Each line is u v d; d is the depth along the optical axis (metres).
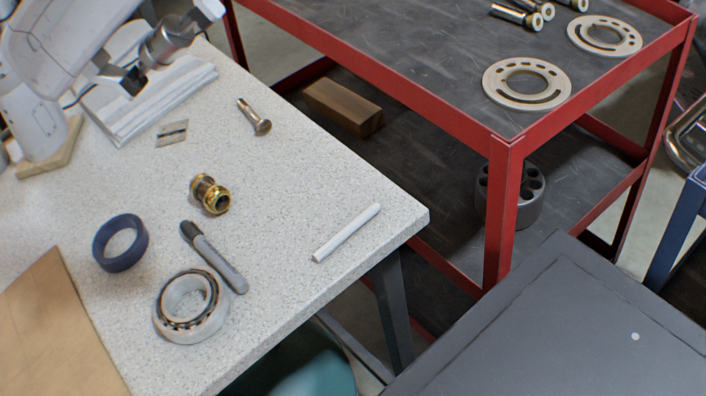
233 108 0.768
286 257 0.619
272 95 0.785
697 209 0.655
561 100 0.759
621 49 0.846
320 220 0.651
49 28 0.272
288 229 0.642
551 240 0.769
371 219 0.654
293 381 0.885
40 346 0.523
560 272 0.725
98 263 0.584
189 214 0.650
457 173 1.149
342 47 0.776
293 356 0.910
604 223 1.708
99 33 0.284
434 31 0.861
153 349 0.541
